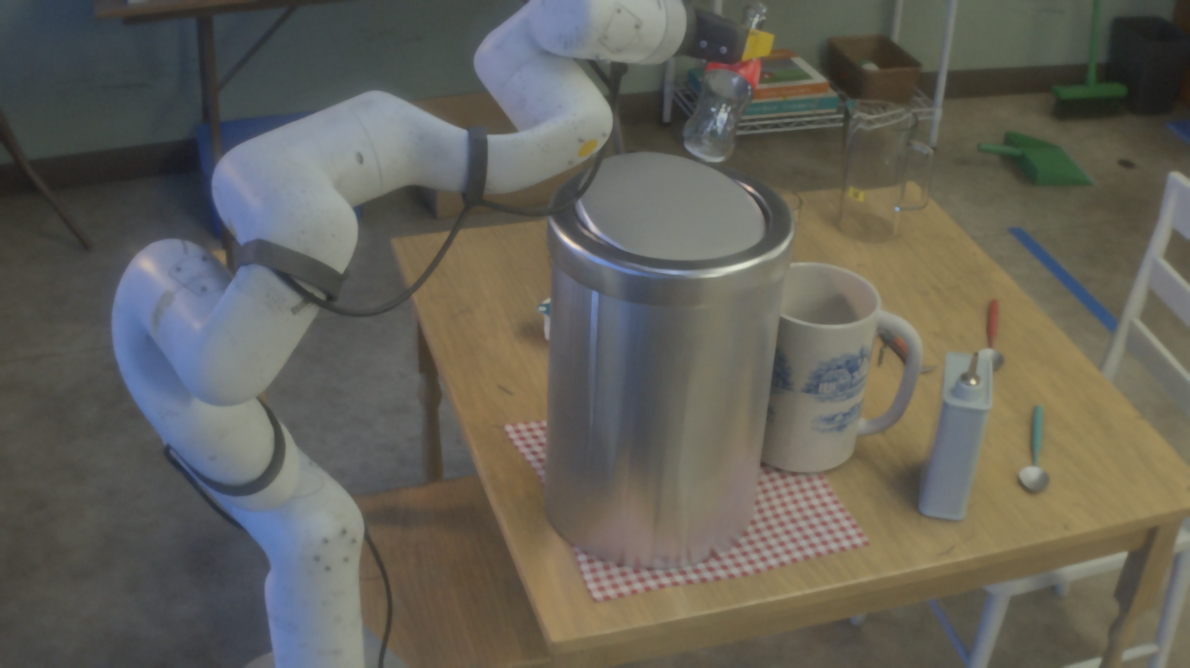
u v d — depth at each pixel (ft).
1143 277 7.835
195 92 13.054
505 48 4.189
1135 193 13.912
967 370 5.818
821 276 6.120
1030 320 7.187
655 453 5.305
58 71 12.526
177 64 12.854
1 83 12.408
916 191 8.270
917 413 6.504
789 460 6.059
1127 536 6.187
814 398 5.880
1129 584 6.413
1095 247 12.955
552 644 5.284
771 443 6.056
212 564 9.106
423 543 7.158
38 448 9.967
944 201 13.524
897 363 6.825
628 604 5.445
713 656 8.648
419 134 3.983
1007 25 15.221
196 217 12.737
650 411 5.208
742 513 5.681
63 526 9.309
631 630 5.358
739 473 5.515
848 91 14.248
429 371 7.842
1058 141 14.787
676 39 4.311
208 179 12.079
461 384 6.555
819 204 8.081
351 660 4.941
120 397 10.511
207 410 4.093
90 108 12.813
